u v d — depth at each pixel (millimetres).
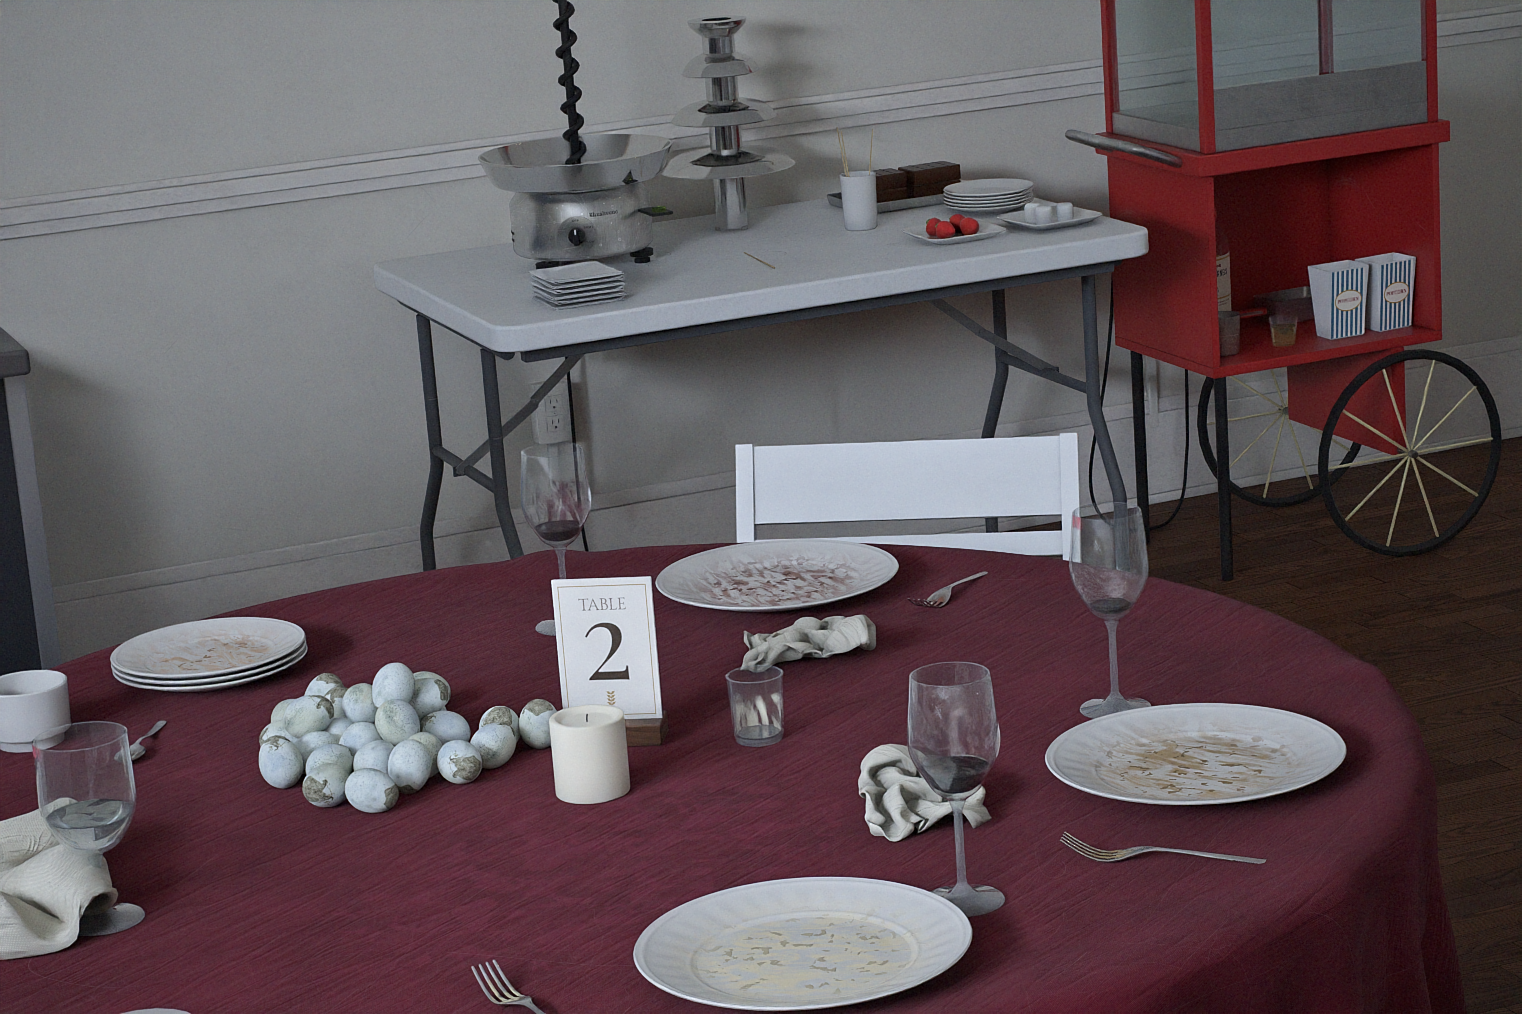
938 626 3534
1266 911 2686
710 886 2846
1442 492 6781
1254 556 6427
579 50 6183
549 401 6261
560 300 5491
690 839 2961
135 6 5849
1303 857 2799
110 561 6041
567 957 2715
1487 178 7023
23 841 2898
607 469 6382
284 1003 2665
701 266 5770
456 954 2739
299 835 3046
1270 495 6854
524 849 2967
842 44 6386
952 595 3642
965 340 6623
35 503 3878
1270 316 6475
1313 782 2922
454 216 6156
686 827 2992
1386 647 5817
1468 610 5992
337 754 3153
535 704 3216
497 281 5770
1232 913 2685
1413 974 2863
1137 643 3425
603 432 6363
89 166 5877
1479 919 4609
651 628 3208
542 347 5401
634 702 3230
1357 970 2738
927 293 5712
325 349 6114
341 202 6067
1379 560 6340
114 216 5900
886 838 2928
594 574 3814
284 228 6036
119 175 5900
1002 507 4217
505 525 5618
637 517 6413
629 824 3010
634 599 3202
